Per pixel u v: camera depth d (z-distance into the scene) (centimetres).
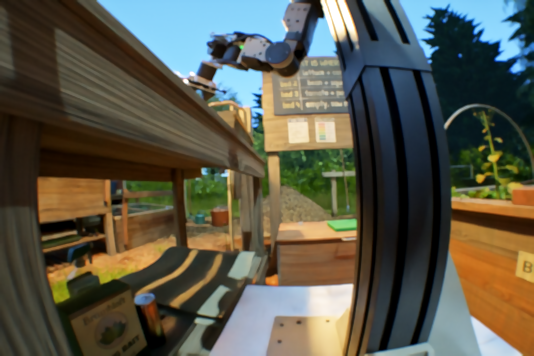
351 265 87.9
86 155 50.5
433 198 10.3
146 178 86.1
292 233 102.6
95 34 9.0
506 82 367.0
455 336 8.2
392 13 10.8
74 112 8.8
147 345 28.2
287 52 31.1
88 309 18.9
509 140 379.2
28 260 6.0
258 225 100.3
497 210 36.2
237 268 80.4
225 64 41.7
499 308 31.8
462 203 53.6
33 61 5.3
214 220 316.4
